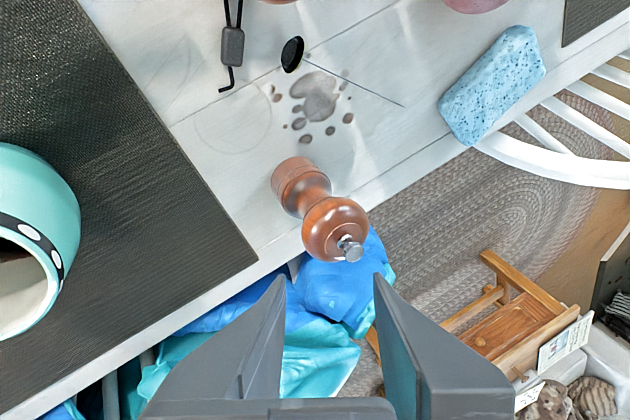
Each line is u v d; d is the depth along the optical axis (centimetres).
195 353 10.8
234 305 41.6
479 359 10.1
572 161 46.2
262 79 29.3
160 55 25.6
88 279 31.5
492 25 36.0
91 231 29.5
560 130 173.8
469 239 188.2
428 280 191.6
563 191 202.9
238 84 28.7
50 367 34.3
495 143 49.8
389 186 41.1
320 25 29.1
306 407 8.5
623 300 303.2
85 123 25.6
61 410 38.2
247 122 30.5
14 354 32.1
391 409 8.6
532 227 208.9
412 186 151.1
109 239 30.4
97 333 34.6
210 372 9.9
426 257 180.5
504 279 189.4
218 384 9.4
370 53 32.1
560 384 226.7
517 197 187.1
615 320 304.8
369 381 220.2
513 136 161.9
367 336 184.1
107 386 46.3
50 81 23.6
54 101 24.2
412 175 41.8
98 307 33.2
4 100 23.2
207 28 26.0
